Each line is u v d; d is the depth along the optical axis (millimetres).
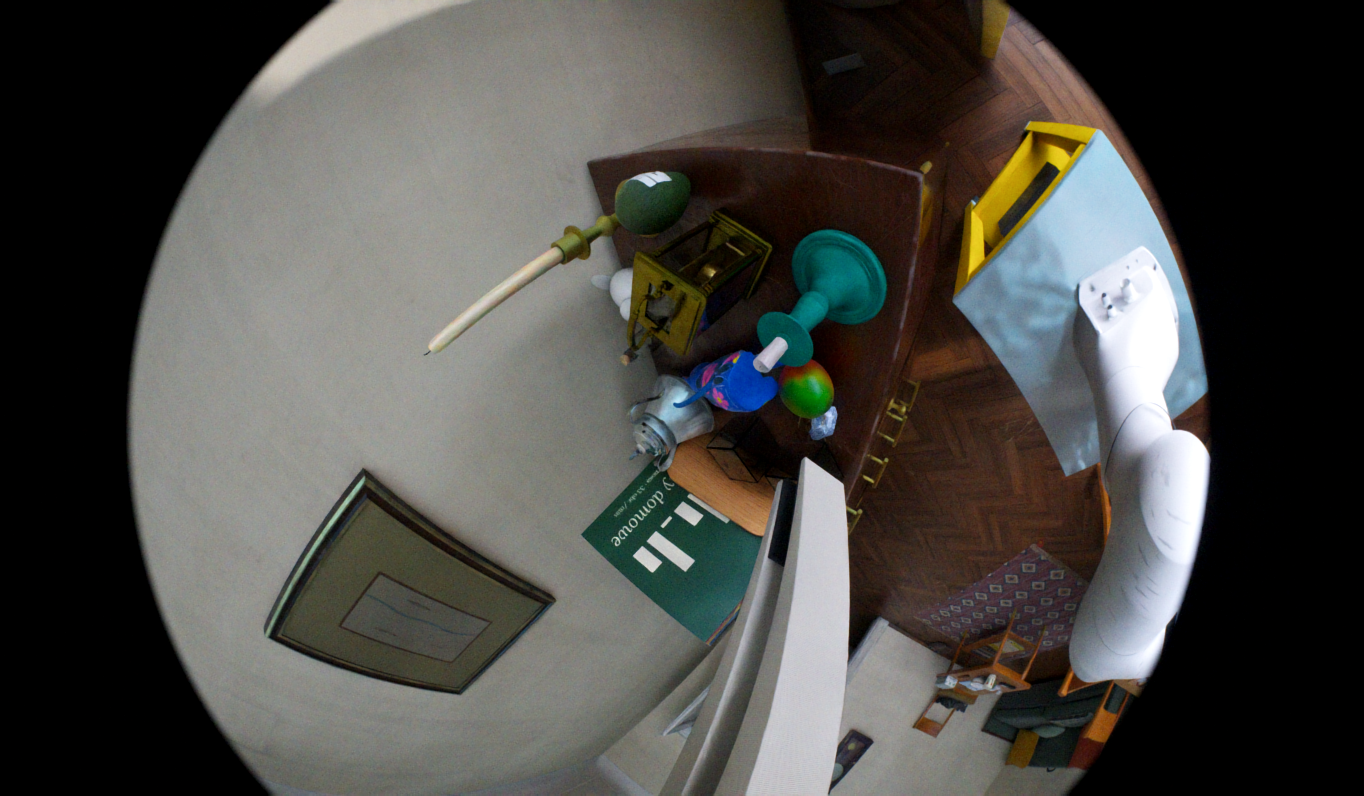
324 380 289
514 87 280
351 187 212
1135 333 87
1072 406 260
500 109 290
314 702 297
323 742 288
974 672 1289
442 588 534
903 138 371
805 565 73
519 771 1319
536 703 1041
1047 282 216
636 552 635
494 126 301
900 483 1632
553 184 413
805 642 58
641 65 370
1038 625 1140
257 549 226
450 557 525
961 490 1305
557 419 626
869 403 393
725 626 591
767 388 424
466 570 567
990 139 385
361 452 364
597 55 315
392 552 430
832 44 468
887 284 273
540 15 210
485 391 494
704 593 563
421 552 477
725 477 682
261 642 205
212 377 133
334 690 354
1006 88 210
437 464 473
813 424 465
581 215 474
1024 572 1137
